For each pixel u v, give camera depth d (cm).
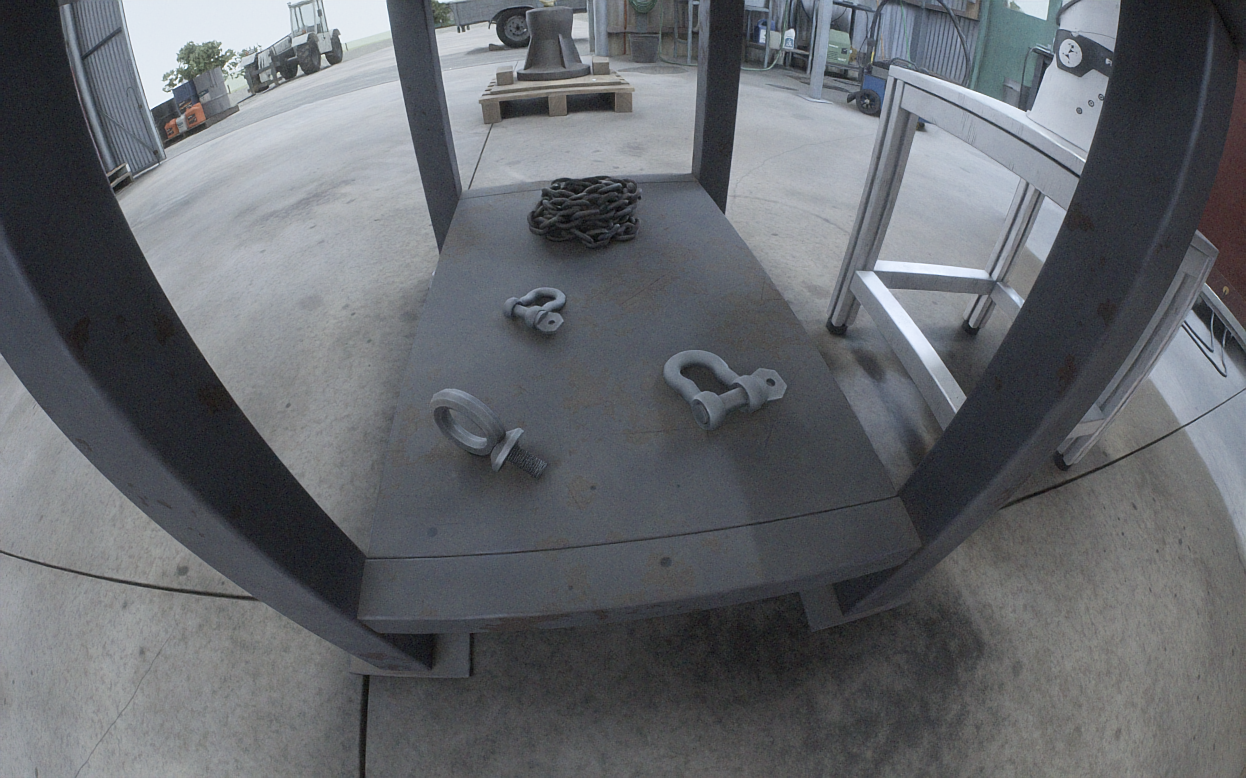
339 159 173.1
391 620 29.5
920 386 52.1
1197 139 5.1
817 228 104.6
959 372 68.9
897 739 33.8
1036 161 26.9
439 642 44.1
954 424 27.1
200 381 17.0
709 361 43.7
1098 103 23.2
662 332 49.2
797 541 32.4
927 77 40.3
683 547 32.8
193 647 41.0
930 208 120.4
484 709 39.8
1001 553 45.8
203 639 42.0
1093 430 44.4
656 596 30.4
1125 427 56.8
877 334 76.1
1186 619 27.8
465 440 38.2
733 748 36.2
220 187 184.2
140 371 13.1
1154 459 50.3
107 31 211.8
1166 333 29.6
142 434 13.1
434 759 36.0
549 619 30.7
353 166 160.9
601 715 39.4
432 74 59.7
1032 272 96.6
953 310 81.7
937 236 106.1
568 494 36.2
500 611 29.9
